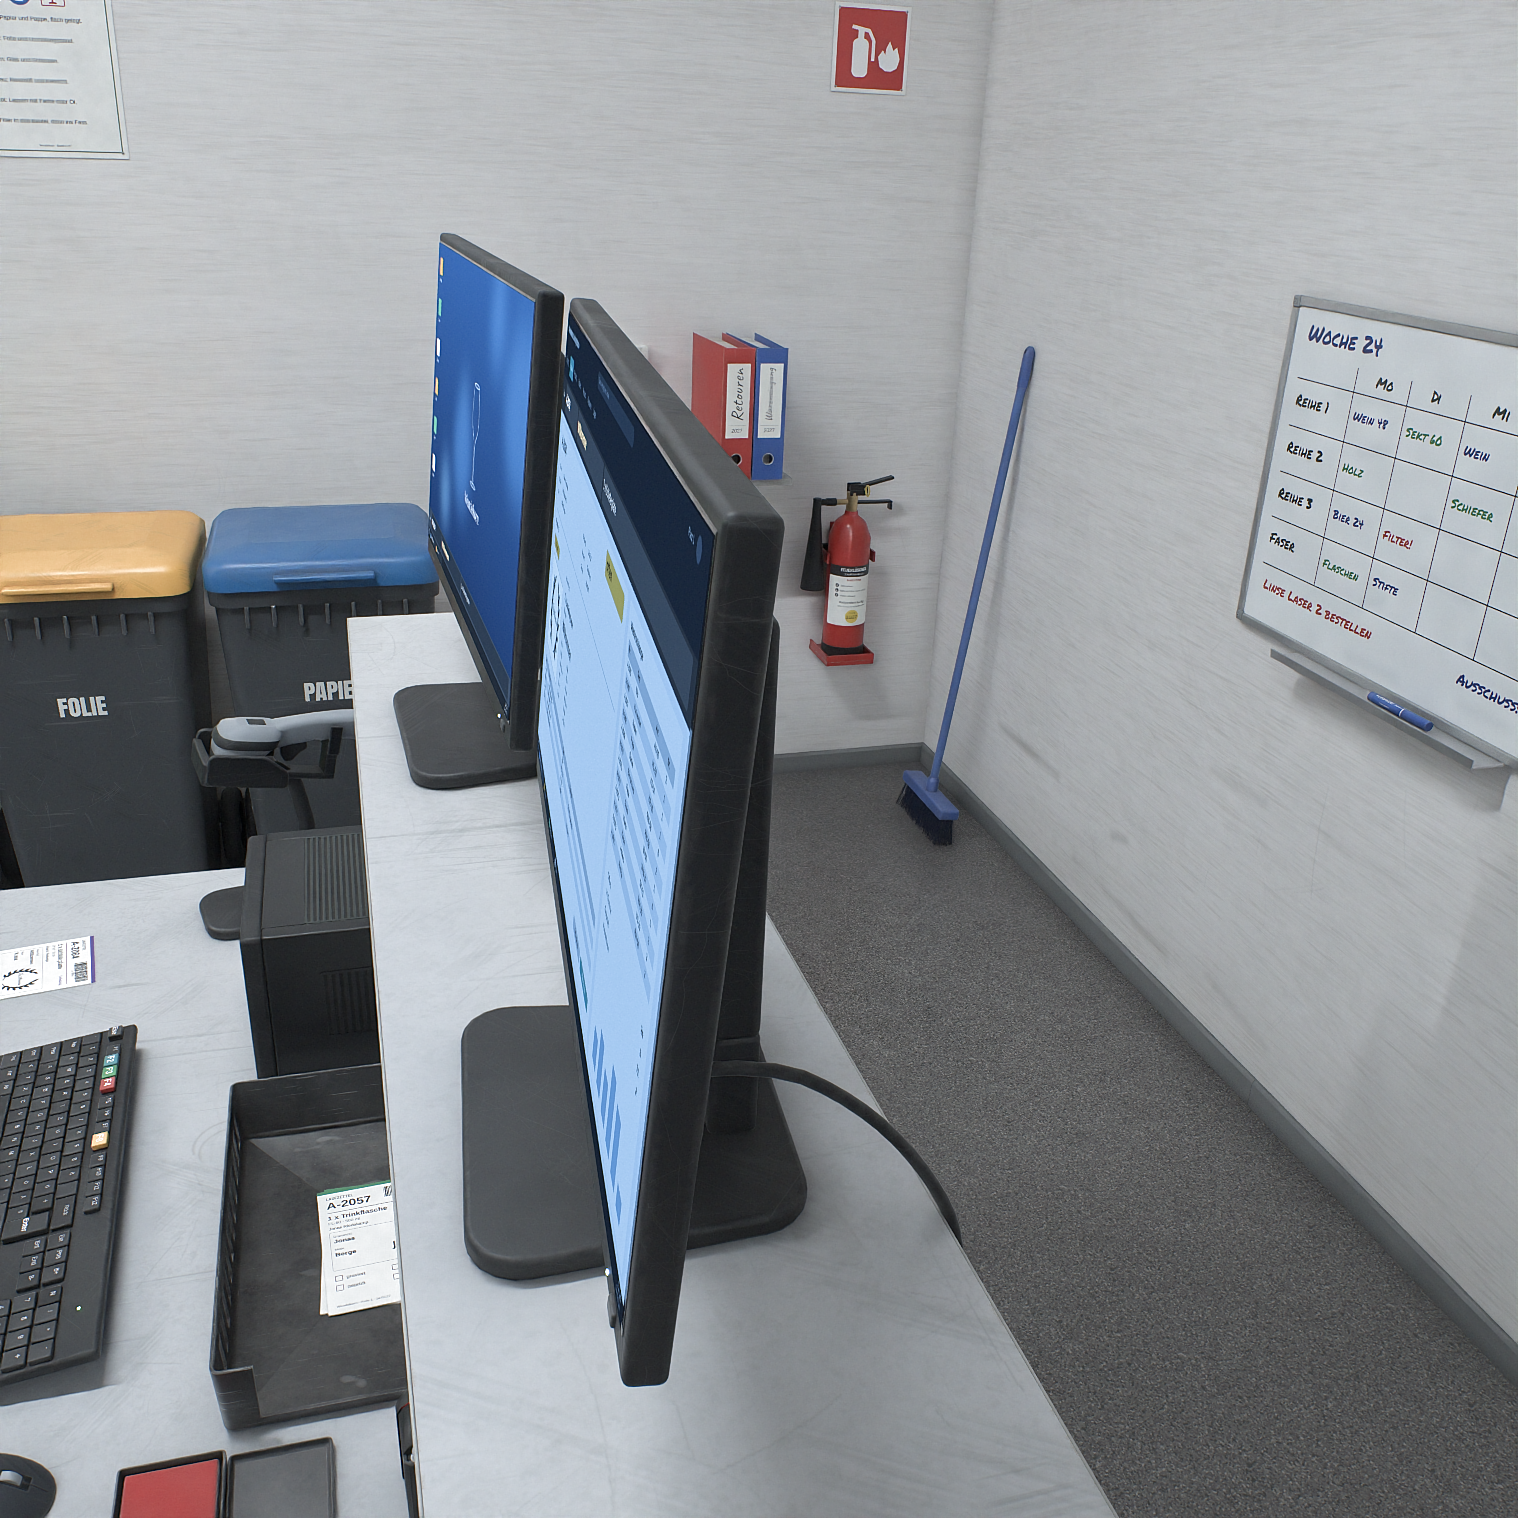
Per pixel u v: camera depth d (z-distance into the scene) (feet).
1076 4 10.063
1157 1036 9.761
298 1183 4.074
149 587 9.057
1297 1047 8.589
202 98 9.956
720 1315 2.181
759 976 2.392
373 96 10.267
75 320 10.293
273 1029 4.360
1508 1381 7.052
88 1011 4.830
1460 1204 7.350
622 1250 1.642
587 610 2.257
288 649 9.581
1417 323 7.084
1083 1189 8.278
